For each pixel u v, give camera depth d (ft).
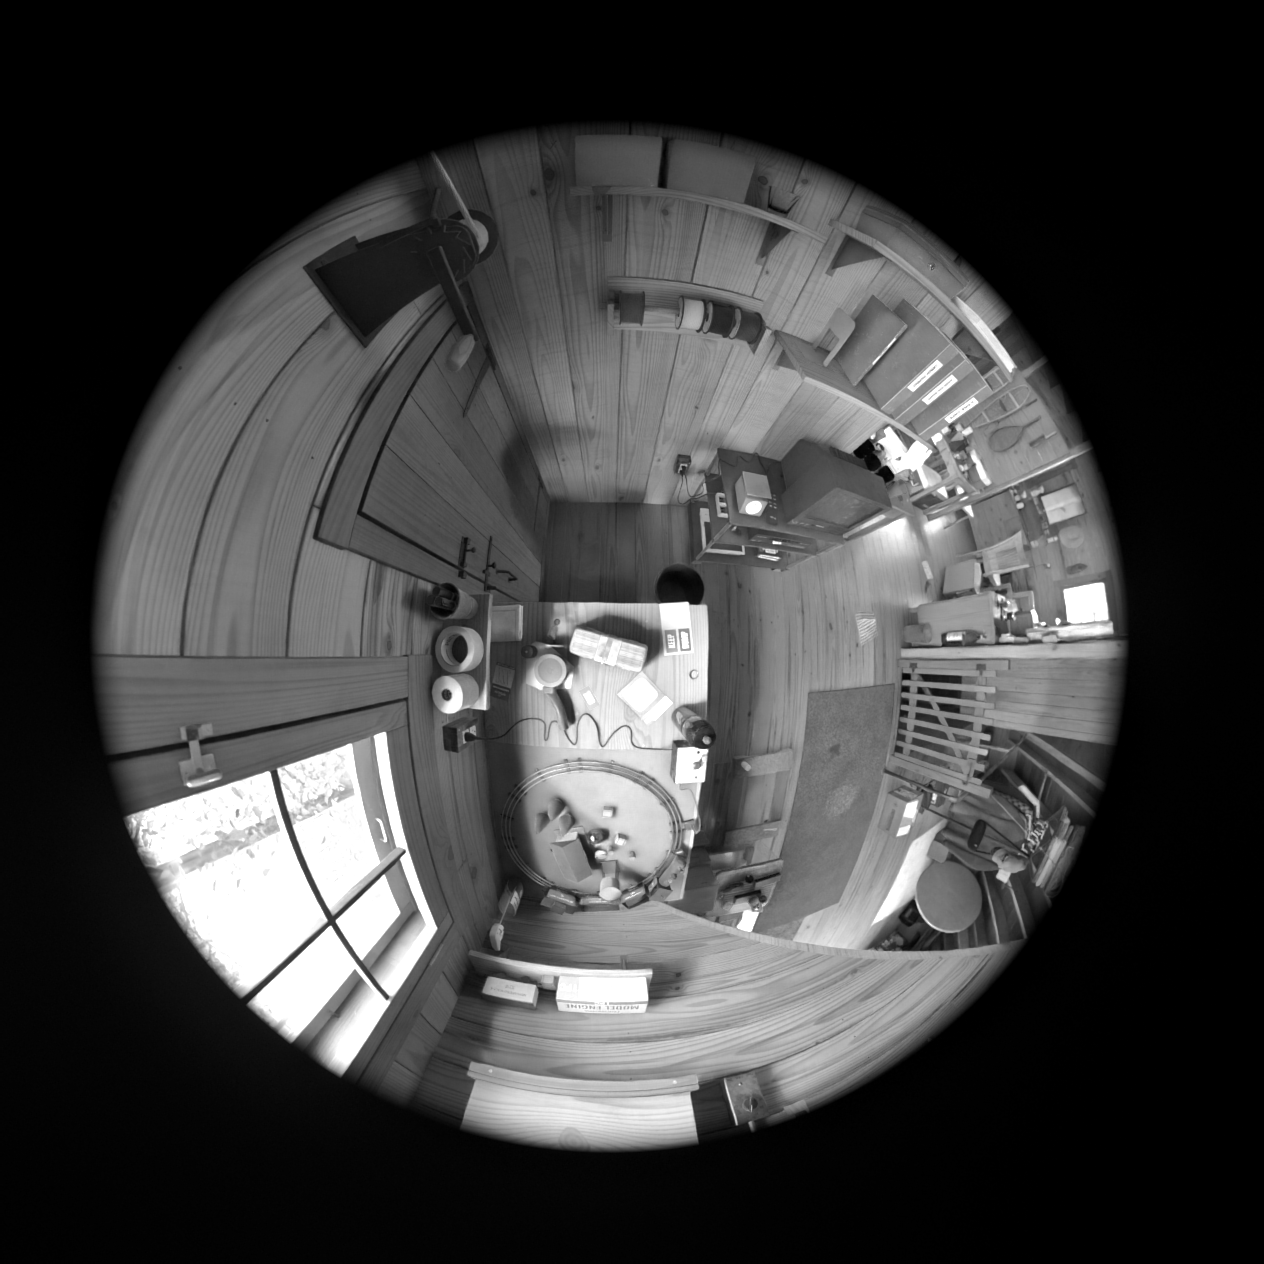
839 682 5.022
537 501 4.194
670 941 1.808
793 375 1.780
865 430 2.125
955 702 3.072
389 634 1.324
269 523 0.494
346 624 0.987
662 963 1.518
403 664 1.391
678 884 2.466
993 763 3.885
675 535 5.242
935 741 3.446
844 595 5.160
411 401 1.048
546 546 5.234
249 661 0.441
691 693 2.637
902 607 5.142
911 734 4.239
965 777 2.354
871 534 5.283
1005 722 3.368
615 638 2.278
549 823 2.539
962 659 3.074
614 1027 0.804
